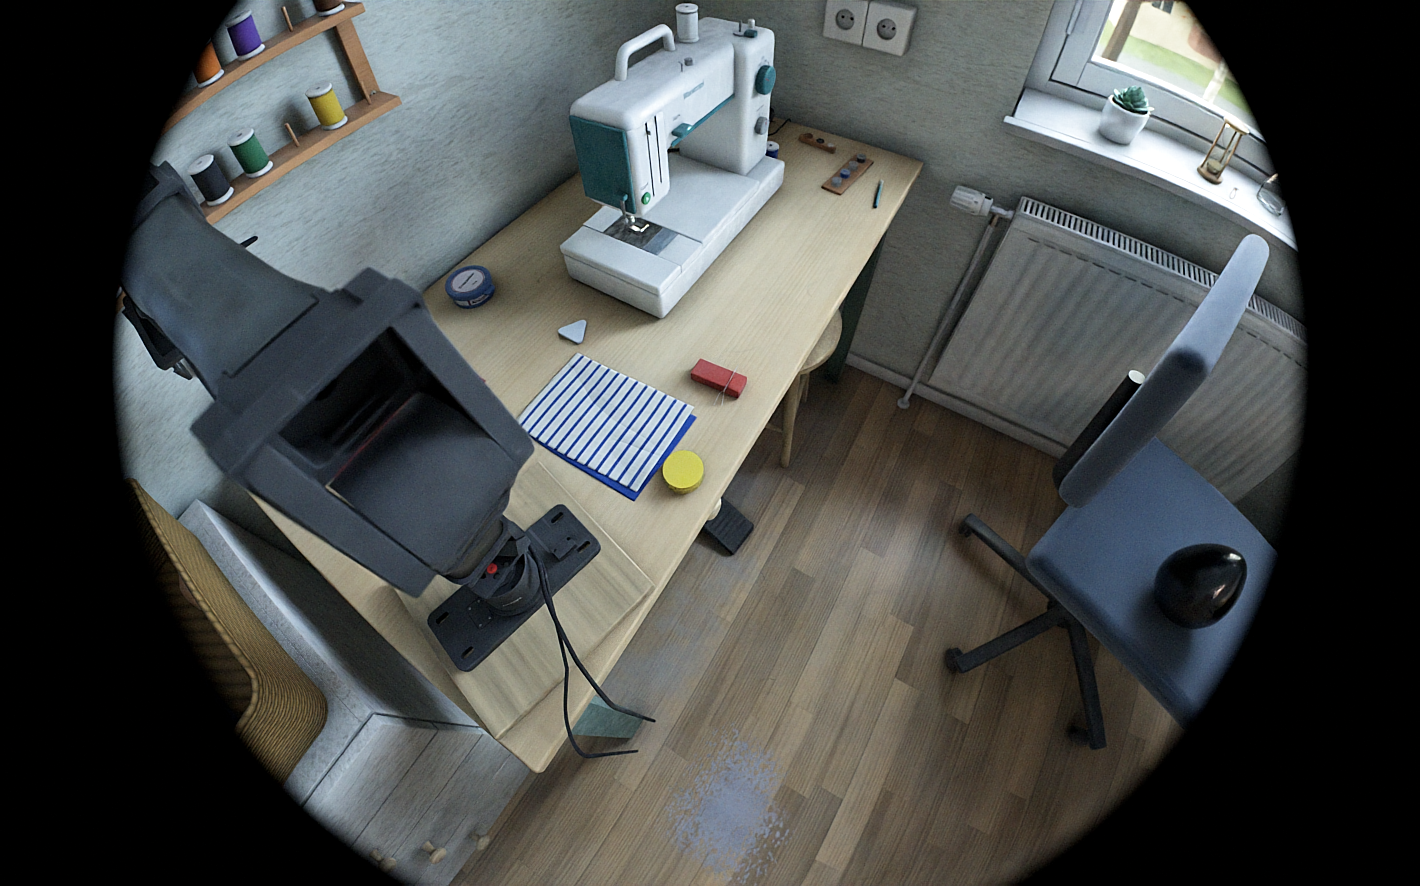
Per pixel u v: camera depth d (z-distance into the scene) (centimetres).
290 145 55.8
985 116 96.0
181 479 59.6
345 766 44.4
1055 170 95.5
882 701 109.9
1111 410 79.8
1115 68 91.0
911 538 132.7
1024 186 101.2
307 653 50.5
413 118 71.1
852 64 102.9
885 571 127.7
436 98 72.8
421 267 83.6
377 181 70.5
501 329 78.7
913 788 99.0
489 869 89.3
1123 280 93.4
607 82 67.3
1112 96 87.4
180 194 22.8
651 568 57.1
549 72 89.2
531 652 50.4
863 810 97.0
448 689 49.3
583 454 65.6
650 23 105.9
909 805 97.1
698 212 84.1
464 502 22.1
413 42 65.7
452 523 21.7
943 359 133.6
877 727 106.7
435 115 74.0
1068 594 79.5
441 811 67.6
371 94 62.8
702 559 130.2
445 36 69.4
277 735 39.0
